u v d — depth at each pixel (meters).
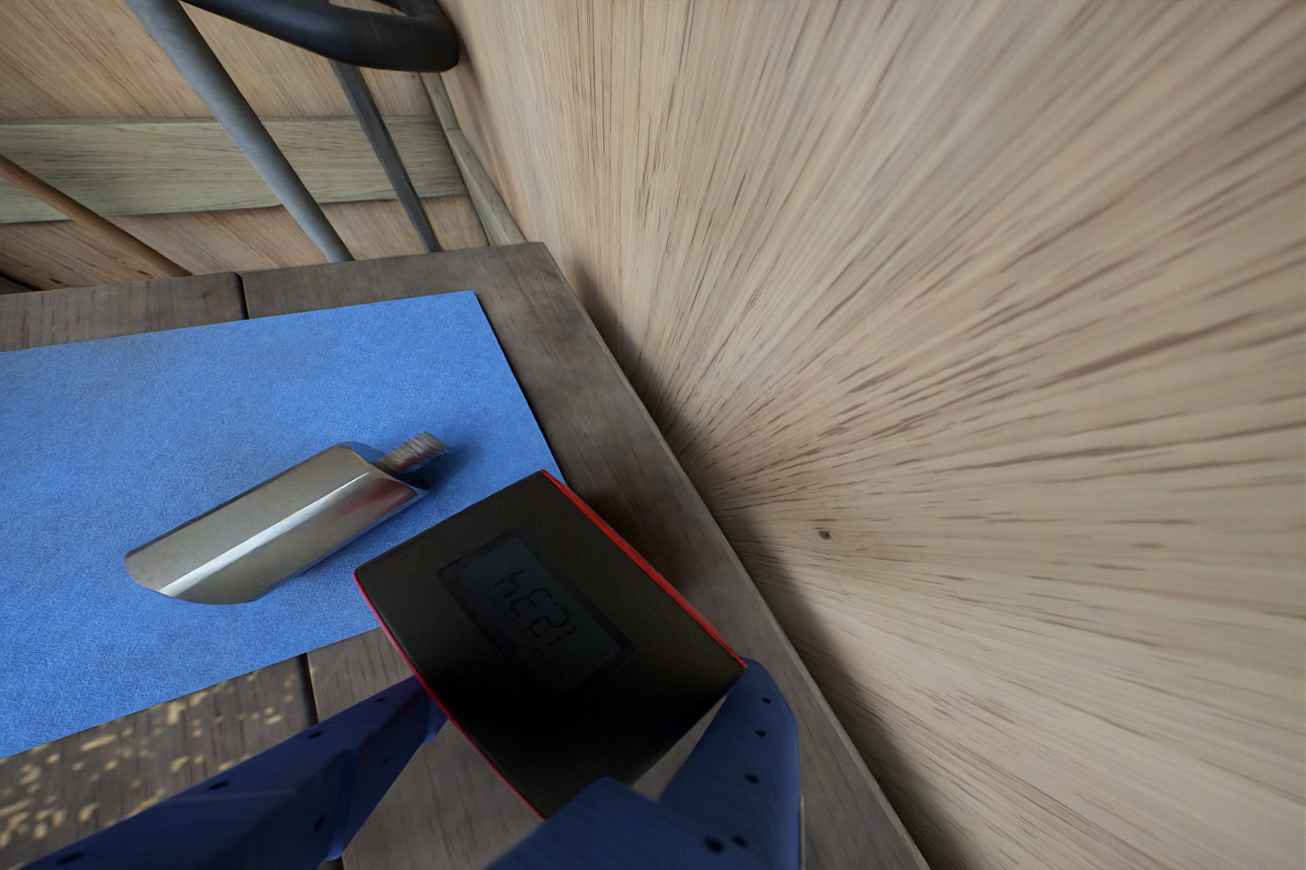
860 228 0.057
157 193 0.412
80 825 0.085
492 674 0.053
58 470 0.113
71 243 0.441
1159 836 0.058
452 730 0.102
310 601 0.107
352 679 0.104
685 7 0.068
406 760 0.060
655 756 0.053
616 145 0.114
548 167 0.188
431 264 0.178
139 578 0.079
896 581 0.088
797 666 0.121
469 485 0.128
